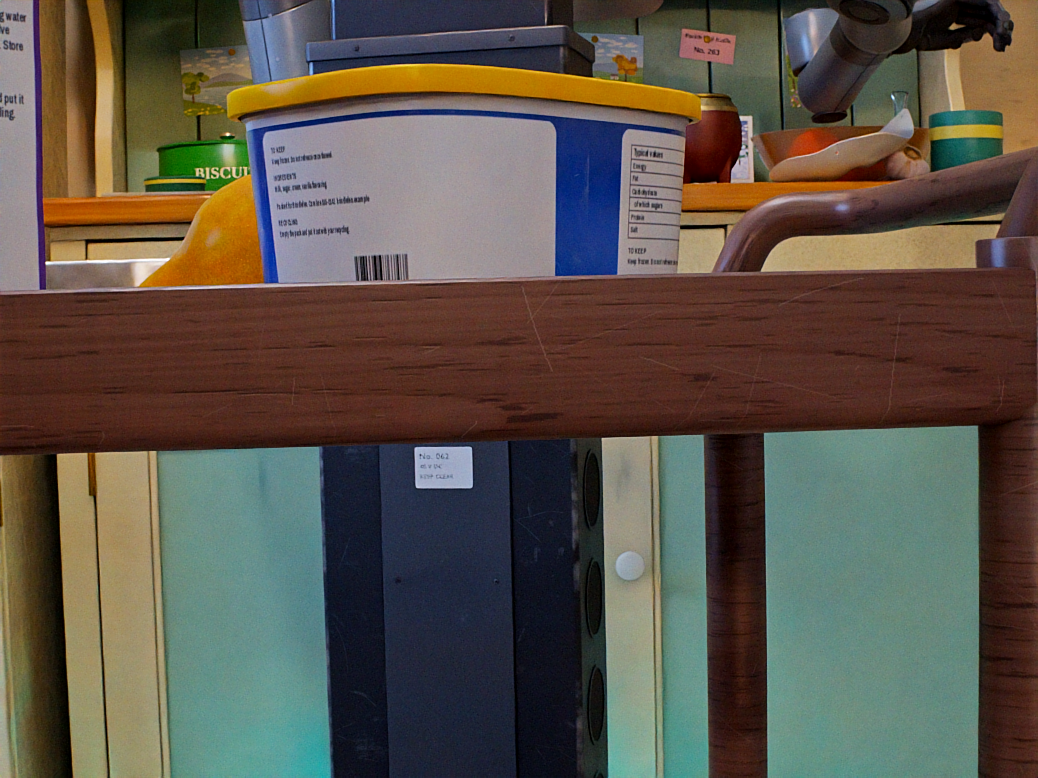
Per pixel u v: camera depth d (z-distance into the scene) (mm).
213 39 2434
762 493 882
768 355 470
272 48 1663
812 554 2088
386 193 589
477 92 585
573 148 622
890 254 2071
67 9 2449
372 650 1451
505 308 464
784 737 2095
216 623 2038
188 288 458
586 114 626
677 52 2484
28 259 529
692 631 2081
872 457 2089
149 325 457
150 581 2022
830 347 471
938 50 2425
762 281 469
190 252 705
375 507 1445
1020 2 2553
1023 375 476
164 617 2033
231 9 2434
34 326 455
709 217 2055
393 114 584
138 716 2027
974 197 690
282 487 2037
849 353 472
